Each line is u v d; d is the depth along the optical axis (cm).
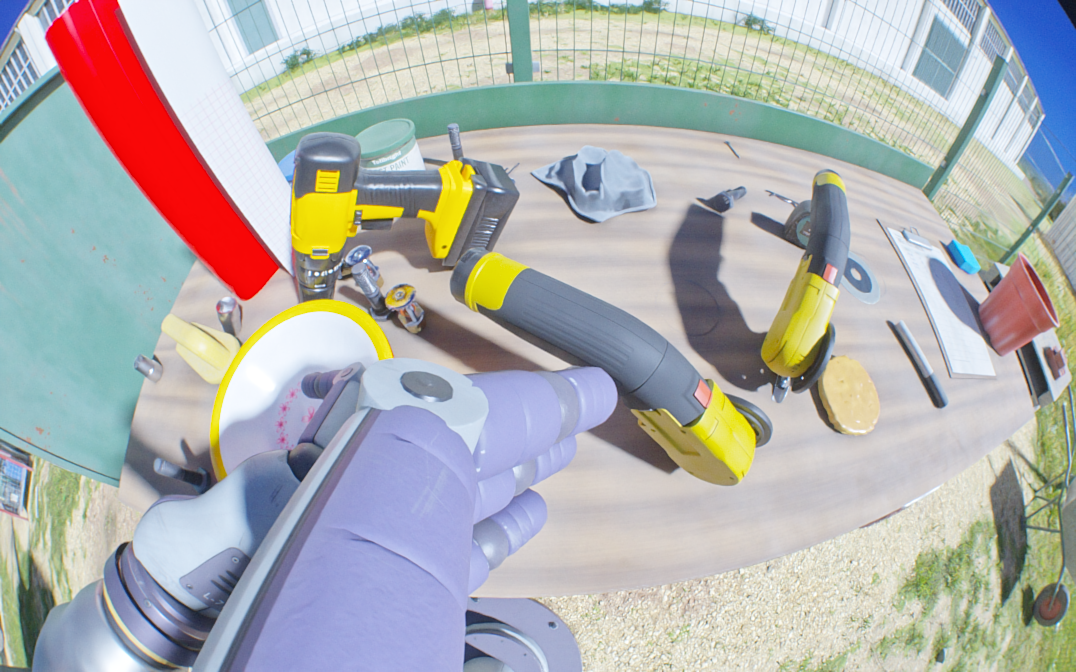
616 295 35.0
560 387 6.6
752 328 32.4
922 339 29.8
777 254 37.0
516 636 79.9
